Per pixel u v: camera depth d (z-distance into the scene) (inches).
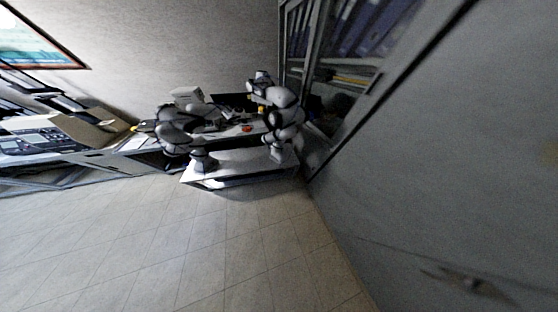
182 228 37.14
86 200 43.99
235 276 29.10
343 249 31.72
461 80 7.71
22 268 29.78
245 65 41.71
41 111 37.00
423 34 9.26
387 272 18.88
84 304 25.57
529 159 6.45
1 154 34.20
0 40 25.10
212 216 40.05
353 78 20.26
